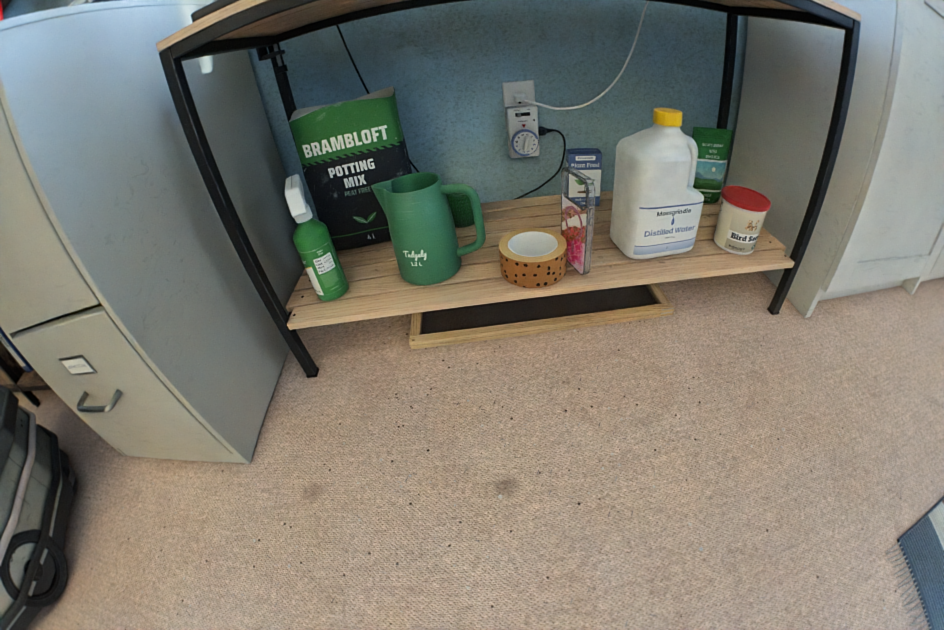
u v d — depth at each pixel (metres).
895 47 0.258
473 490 0.492
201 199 0.483
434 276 0.613
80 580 0.325
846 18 0.276
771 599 0.303
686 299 0.739
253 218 0.641
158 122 0.368
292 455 0.553
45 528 0.307
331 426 0.594
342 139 0.605
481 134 0.789
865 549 0.297
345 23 0.594
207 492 0.497
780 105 0.584
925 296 0.628
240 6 0.277
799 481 0.410
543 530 0.438
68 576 0.322
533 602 0.369
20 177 0.178
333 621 0.357
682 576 0.360
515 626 0.348
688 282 0.781
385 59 0.658
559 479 0.490
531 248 0.649
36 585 0.240
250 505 0.483
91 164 0.263
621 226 0.616
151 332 0.369
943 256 0.531
